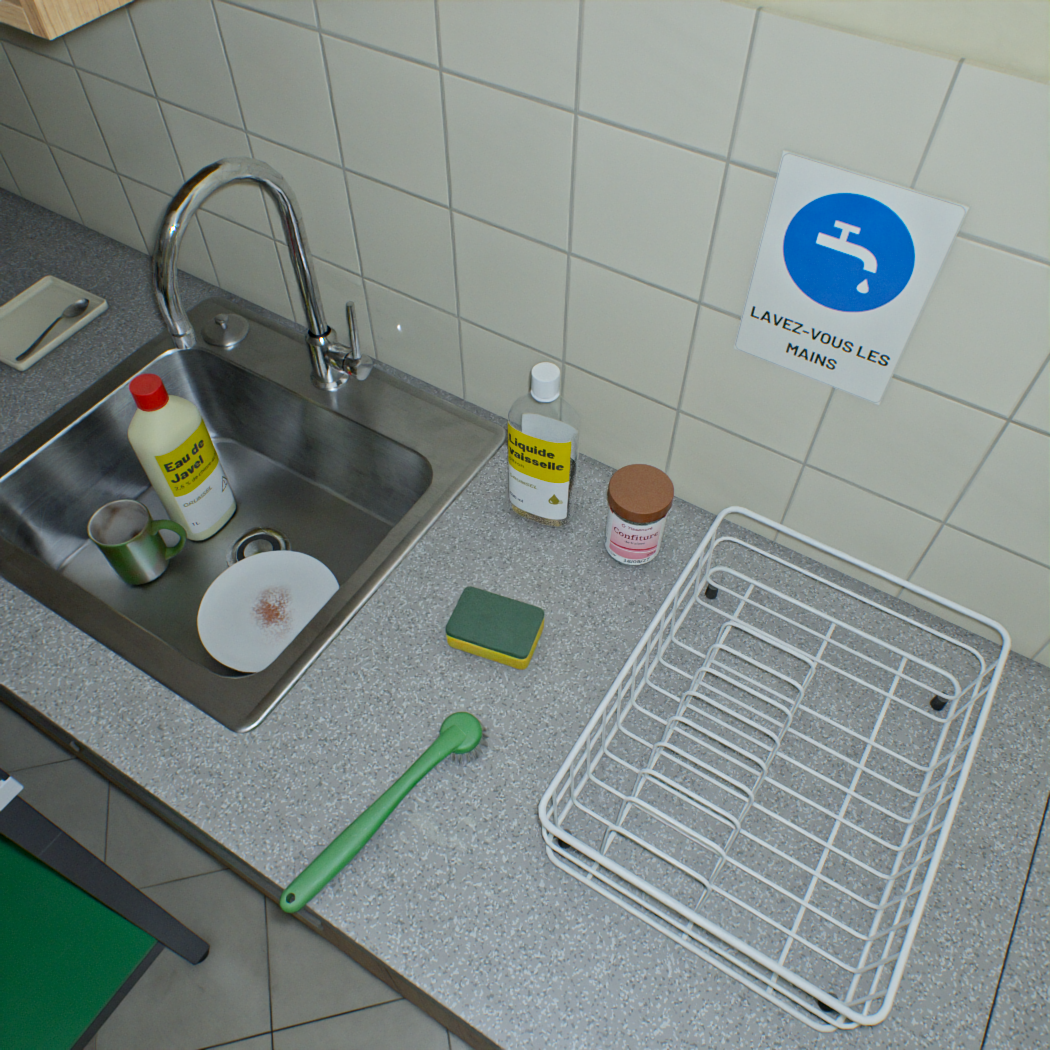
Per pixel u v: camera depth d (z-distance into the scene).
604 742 0.850
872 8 0.617
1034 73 0.592
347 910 0.799
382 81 0.889
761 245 0.783
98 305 1.304
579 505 1.084
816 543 0.897
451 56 0.824
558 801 0.785
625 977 0.767
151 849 1.722
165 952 1.611
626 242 0.864
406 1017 1.550
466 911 0.799
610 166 0.814
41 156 1.351
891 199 0.692
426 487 1.162
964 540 0.894
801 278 0.784
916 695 0.931
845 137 0.681
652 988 0.762
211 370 1.276
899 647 0.966
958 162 0.650
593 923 0.793
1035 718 0.916
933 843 0.838
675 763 0.884
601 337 0.972
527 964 0.773
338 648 0.961
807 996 0.759
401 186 0.978
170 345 1.252
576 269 0.923
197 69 1.025
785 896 0.808
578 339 0.994
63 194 1.395
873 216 0.710
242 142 1.072
